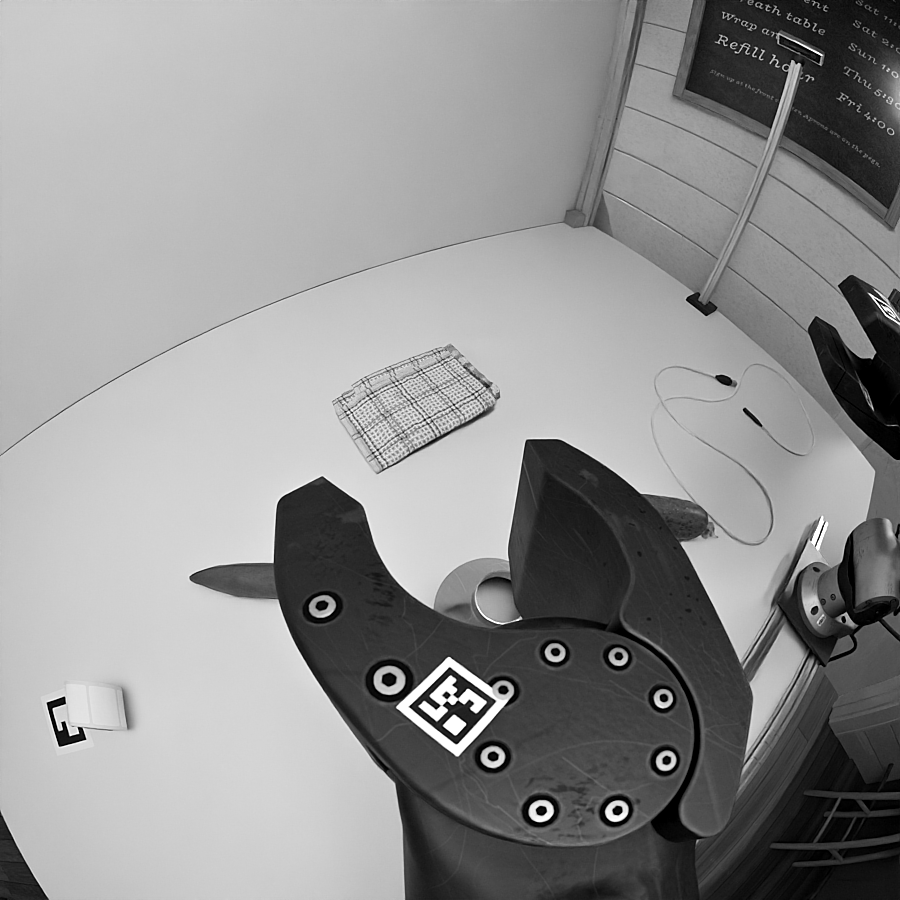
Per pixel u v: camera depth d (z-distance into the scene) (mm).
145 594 354
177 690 302
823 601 333
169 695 297
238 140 406
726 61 477
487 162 673
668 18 501
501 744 54
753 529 452
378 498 450
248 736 290
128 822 197
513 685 62
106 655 304
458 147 615
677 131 721
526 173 744
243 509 427
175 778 247
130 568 367
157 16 191
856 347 595
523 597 150
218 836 219
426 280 704
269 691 320
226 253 526
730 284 841
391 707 59
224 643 340
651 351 642
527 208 827
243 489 441
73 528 380
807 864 413
